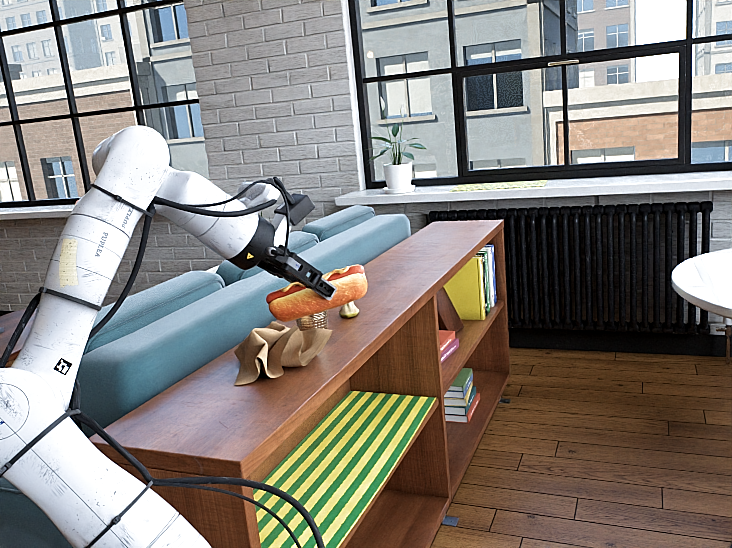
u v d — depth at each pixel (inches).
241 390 46.09
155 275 157.75
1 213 160.02
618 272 117.88
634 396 102.62
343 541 49.57
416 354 71.95
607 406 100.19
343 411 70.98
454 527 74.96
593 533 71.64
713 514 72.82
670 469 82.24
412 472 75.82
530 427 96.09
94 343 50.25
